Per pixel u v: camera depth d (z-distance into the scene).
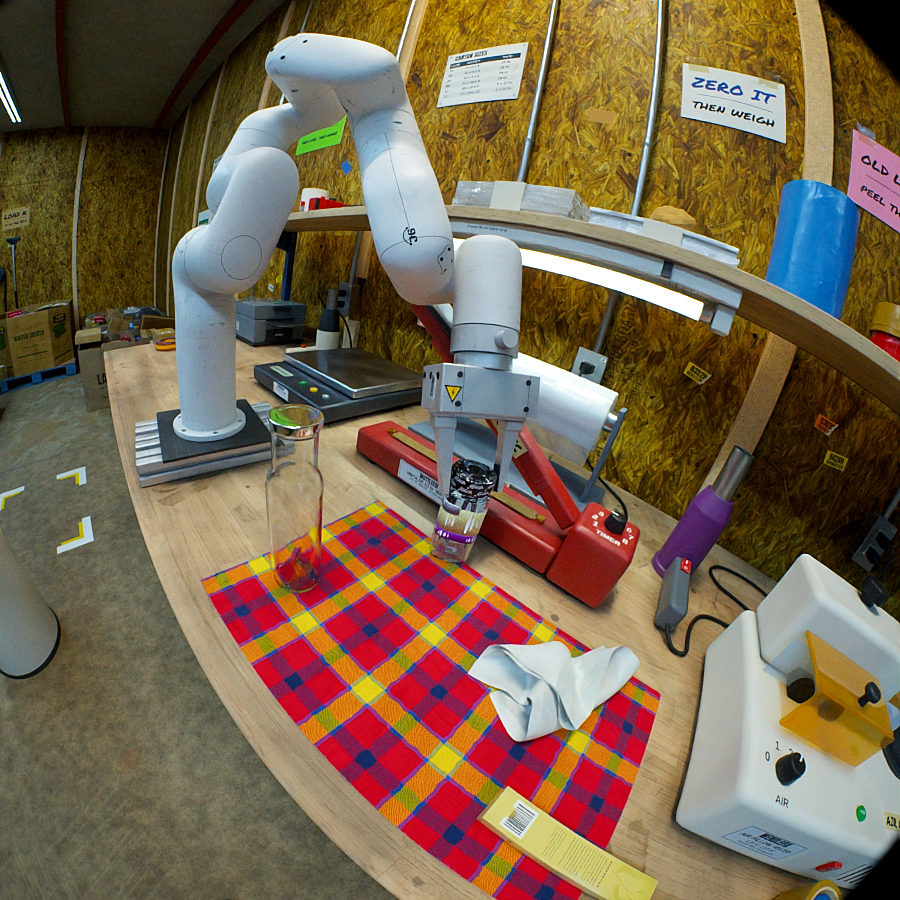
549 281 0.725
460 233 0.539
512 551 0.444
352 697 0.256
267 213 0.327
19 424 1.727
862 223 0.191
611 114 0.465
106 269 3.156
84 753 0.507
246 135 0.307
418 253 0.276
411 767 0.209
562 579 0.398
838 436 0.359
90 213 2.573
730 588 0.445
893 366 0.145
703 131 0.355
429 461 0.538
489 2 0.448
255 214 0.317
